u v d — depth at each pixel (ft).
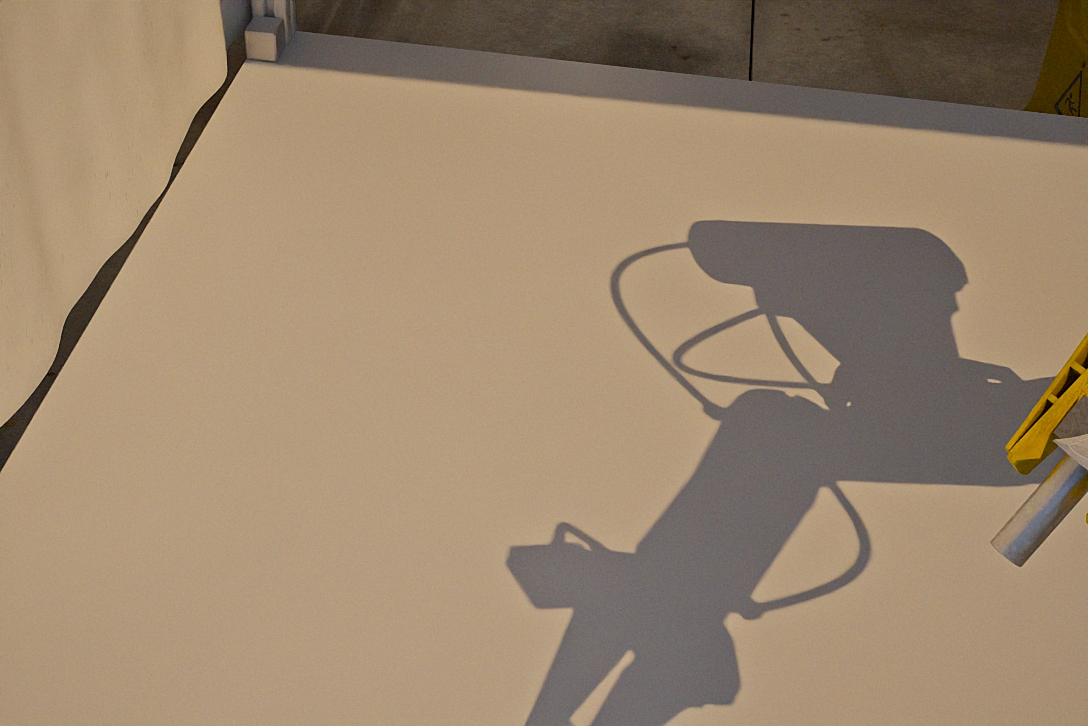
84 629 2.777
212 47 4.116
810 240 3.787
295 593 2.862
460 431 3.214
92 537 2.946
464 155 4.010
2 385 3.132
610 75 4.354
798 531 3.037
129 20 3.484
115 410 3.218
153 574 2.882
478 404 3.280
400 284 3.584
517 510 3.048
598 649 2.792
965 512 3.096
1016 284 3.685
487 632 2.811
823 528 3.046
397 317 3.491
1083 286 3.690
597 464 3.156
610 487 3.108
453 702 2.689
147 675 2.706
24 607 2.810
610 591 2.898
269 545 2.950
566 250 3.712
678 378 3.372
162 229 3.708
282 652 2.757
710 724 2.677
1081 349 1.684
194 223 3.732
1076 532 3.067
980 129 4.217
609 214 3.835
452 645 2.785
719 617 2.861
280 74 4.281
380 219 3.777
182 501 3.028
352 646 2.774
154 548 2.932
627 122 4.167
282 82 4.249
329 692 2.695
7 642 2.748
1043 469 3.201
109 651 2.742
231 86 4.222
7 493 3.024
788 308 3.577
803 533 3.033
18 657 2.724
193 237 3.689
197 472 3.090
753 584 2.927
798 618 2.867
